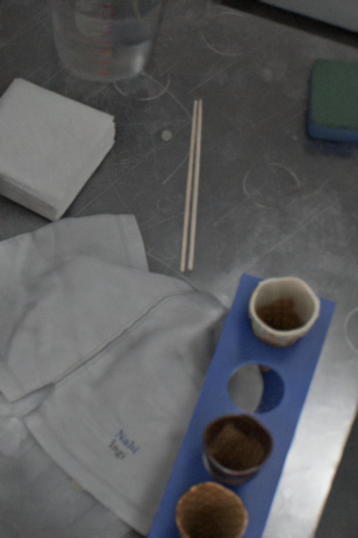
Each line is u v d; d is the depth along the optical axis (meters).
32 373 1.455
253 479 1.279
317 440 1.415
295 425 1.310
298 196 1.585
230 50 1.706
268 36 1.719
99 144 1.579
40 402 1.439
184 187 1.592
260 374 1.431
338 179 1.598
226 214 1.571
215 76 1.683
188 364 1.438
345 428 1.422
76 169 1.558
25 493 1.383
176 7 1.745
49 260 1.514
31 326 1.465
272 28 1.726
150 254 1.542
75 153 1.570
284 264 1.534
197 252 1.543
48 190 1.542
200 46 1.710
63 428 1.419
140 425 1.411
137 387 1.424
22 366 1.457
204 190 1.590
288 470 1.396
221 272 1.529
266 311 1.394
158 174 1.602
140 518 1.362
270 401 1.436
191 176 1.598
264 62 1.696
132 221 1.564
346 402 1.439
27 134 1.584
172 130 1.638
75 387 1.447
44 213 1.559
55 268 1.496
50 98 1.613
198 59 1.698
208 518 1.278
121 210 1.575
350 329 1.488
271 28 1.726
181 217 1.569
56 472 1.396
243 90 1.671
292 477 1.392
